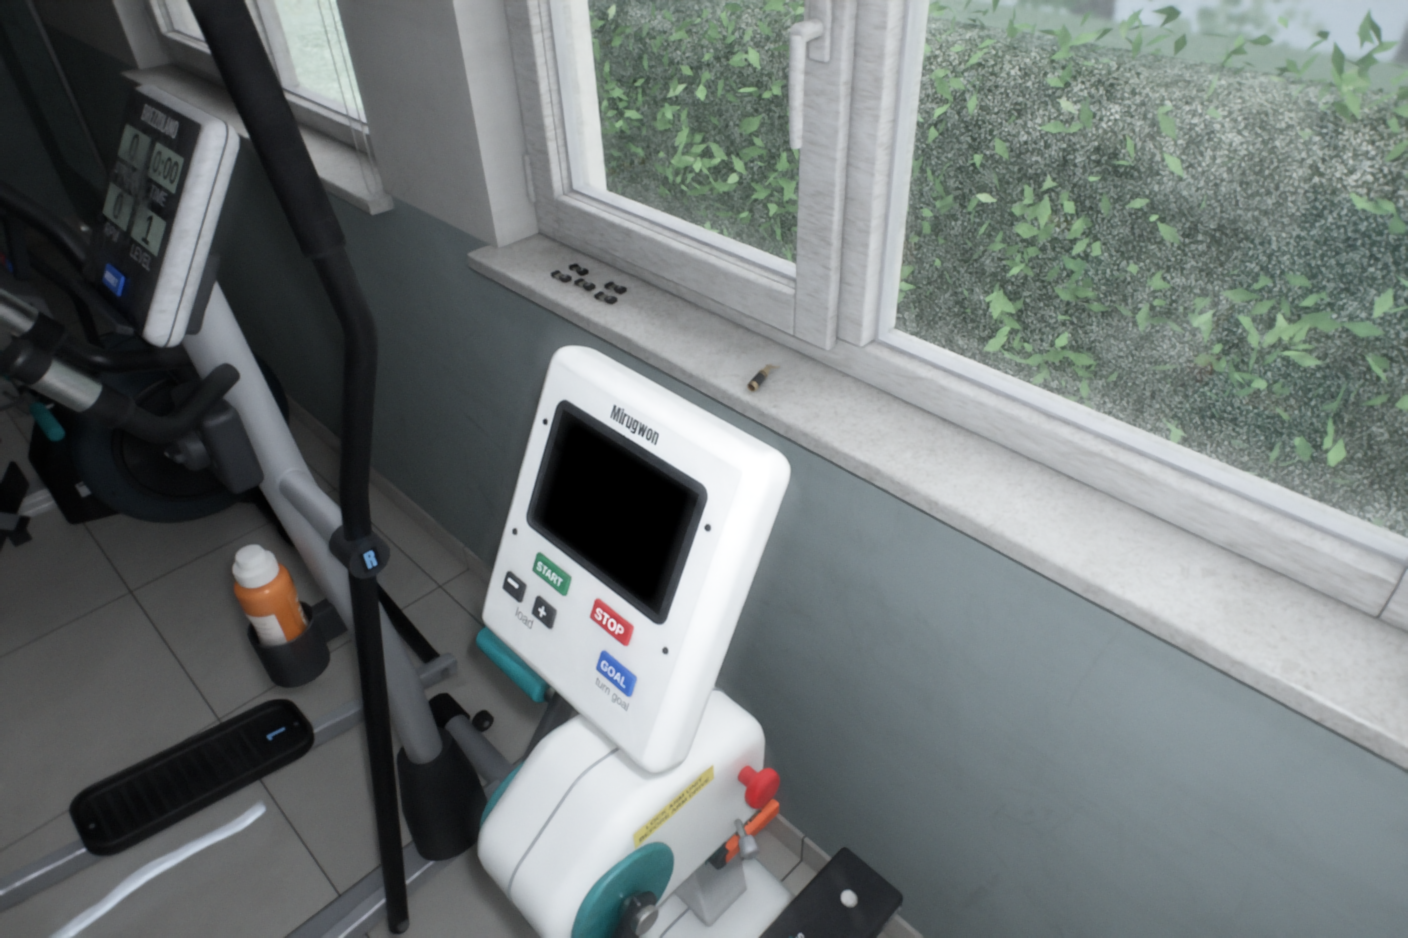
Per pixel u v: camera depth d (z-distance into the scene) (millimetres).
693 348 1328
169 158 932
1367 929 954
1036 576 1061
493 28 1439
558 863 816
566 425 736
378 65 1630
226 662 2303
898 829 1540
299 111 2184
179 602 2474
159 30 2570
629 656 698
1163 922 1174
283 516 1238
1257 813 988
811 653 1485
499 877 847
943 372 1164
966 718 1273
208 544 2654
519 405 1849
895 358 1194
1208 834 1052
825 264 1163
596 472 715
